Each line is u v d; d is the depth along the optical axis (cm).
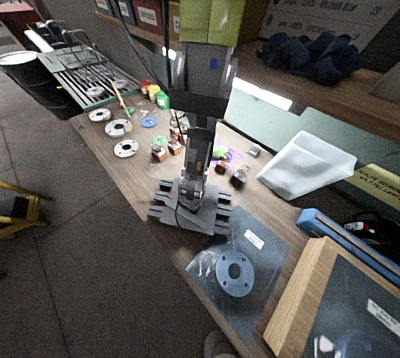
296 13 30.5
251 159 61.7
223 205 44.6
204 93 15.4
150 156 60.8
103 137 66.6
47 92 168.6
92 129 69.6
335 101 20.5
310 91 22.0
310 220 40.8
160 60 74.9
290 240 43.2
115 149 59.8
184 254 40.2
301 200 51.1
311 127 42.3
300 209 49.1
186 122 74.7
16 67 142.1
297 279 35.5
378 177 37.8
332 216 48.1
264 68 26.9
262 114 51.4
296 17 30.9
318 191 53.6
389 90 20.3
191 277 37.2
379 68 27.4
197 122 22.2
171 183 49.4
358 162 39.2
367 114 18.9
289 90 23.8
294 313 28.8
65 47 134.3
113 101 86.5
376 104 20.4
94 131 68.8
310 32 30.8
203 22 11.6
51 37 144.1
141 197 49.8
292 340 26.6
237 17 11.0
